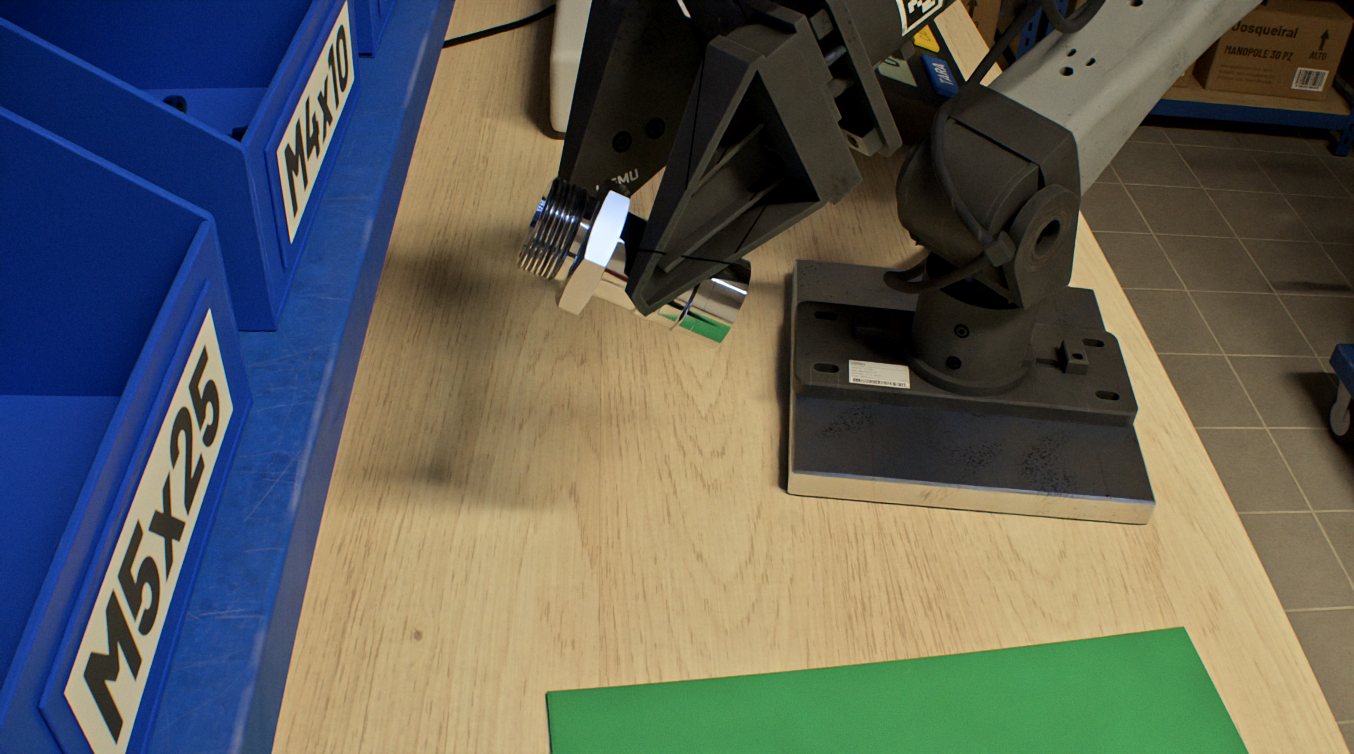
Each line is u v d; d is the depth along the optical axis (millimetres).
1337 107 2899
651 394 677
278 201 263
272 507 229
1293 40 2802
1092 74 586
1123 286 2407
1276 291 2439
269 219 261
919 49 959
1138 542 613
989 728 518
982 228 563
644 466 634
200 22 338
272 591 214
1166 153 2866
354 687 516
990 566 595
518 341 705
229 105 344
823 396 655
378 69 372
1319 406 2156
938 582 585
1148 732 520
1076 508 616
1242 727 526
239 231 252
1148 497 613
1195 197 2712
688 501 616
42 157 208
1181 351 2254
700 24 447
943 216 583
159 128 235
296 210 279
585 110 451
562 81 848
